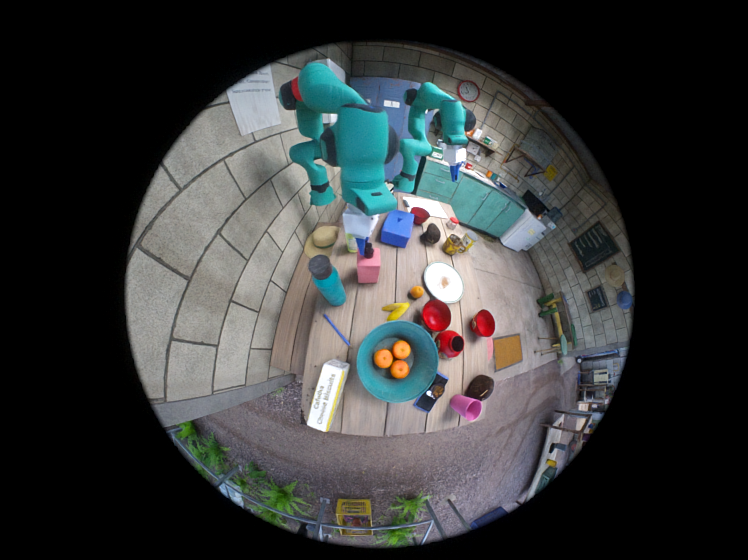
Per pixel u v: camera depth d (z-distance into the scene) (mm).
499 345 1208
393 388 358
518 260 1922
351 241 510
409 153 596
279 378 705
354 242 519
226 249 322
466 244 615
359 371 329
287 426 731
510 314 1402
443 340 427
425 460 700
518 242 1757
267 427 677
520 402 923
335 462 643
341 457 677
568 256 1134
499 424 827
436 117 247
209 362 244
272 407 778
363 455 710
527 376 1063
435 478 583
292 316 729
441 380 403
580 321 864
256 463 433
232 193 267
